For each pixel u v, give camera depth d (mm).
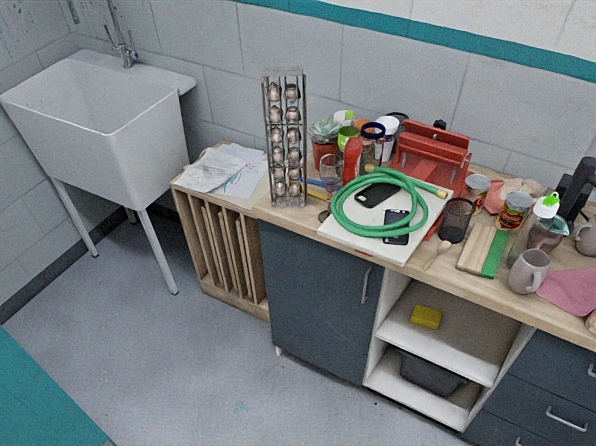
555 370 1245
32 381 1251
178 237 2556
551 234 1148
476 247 1218
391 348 1980
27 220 2126
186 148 1902
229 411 1982
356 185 1235
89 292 2364
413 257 1229
